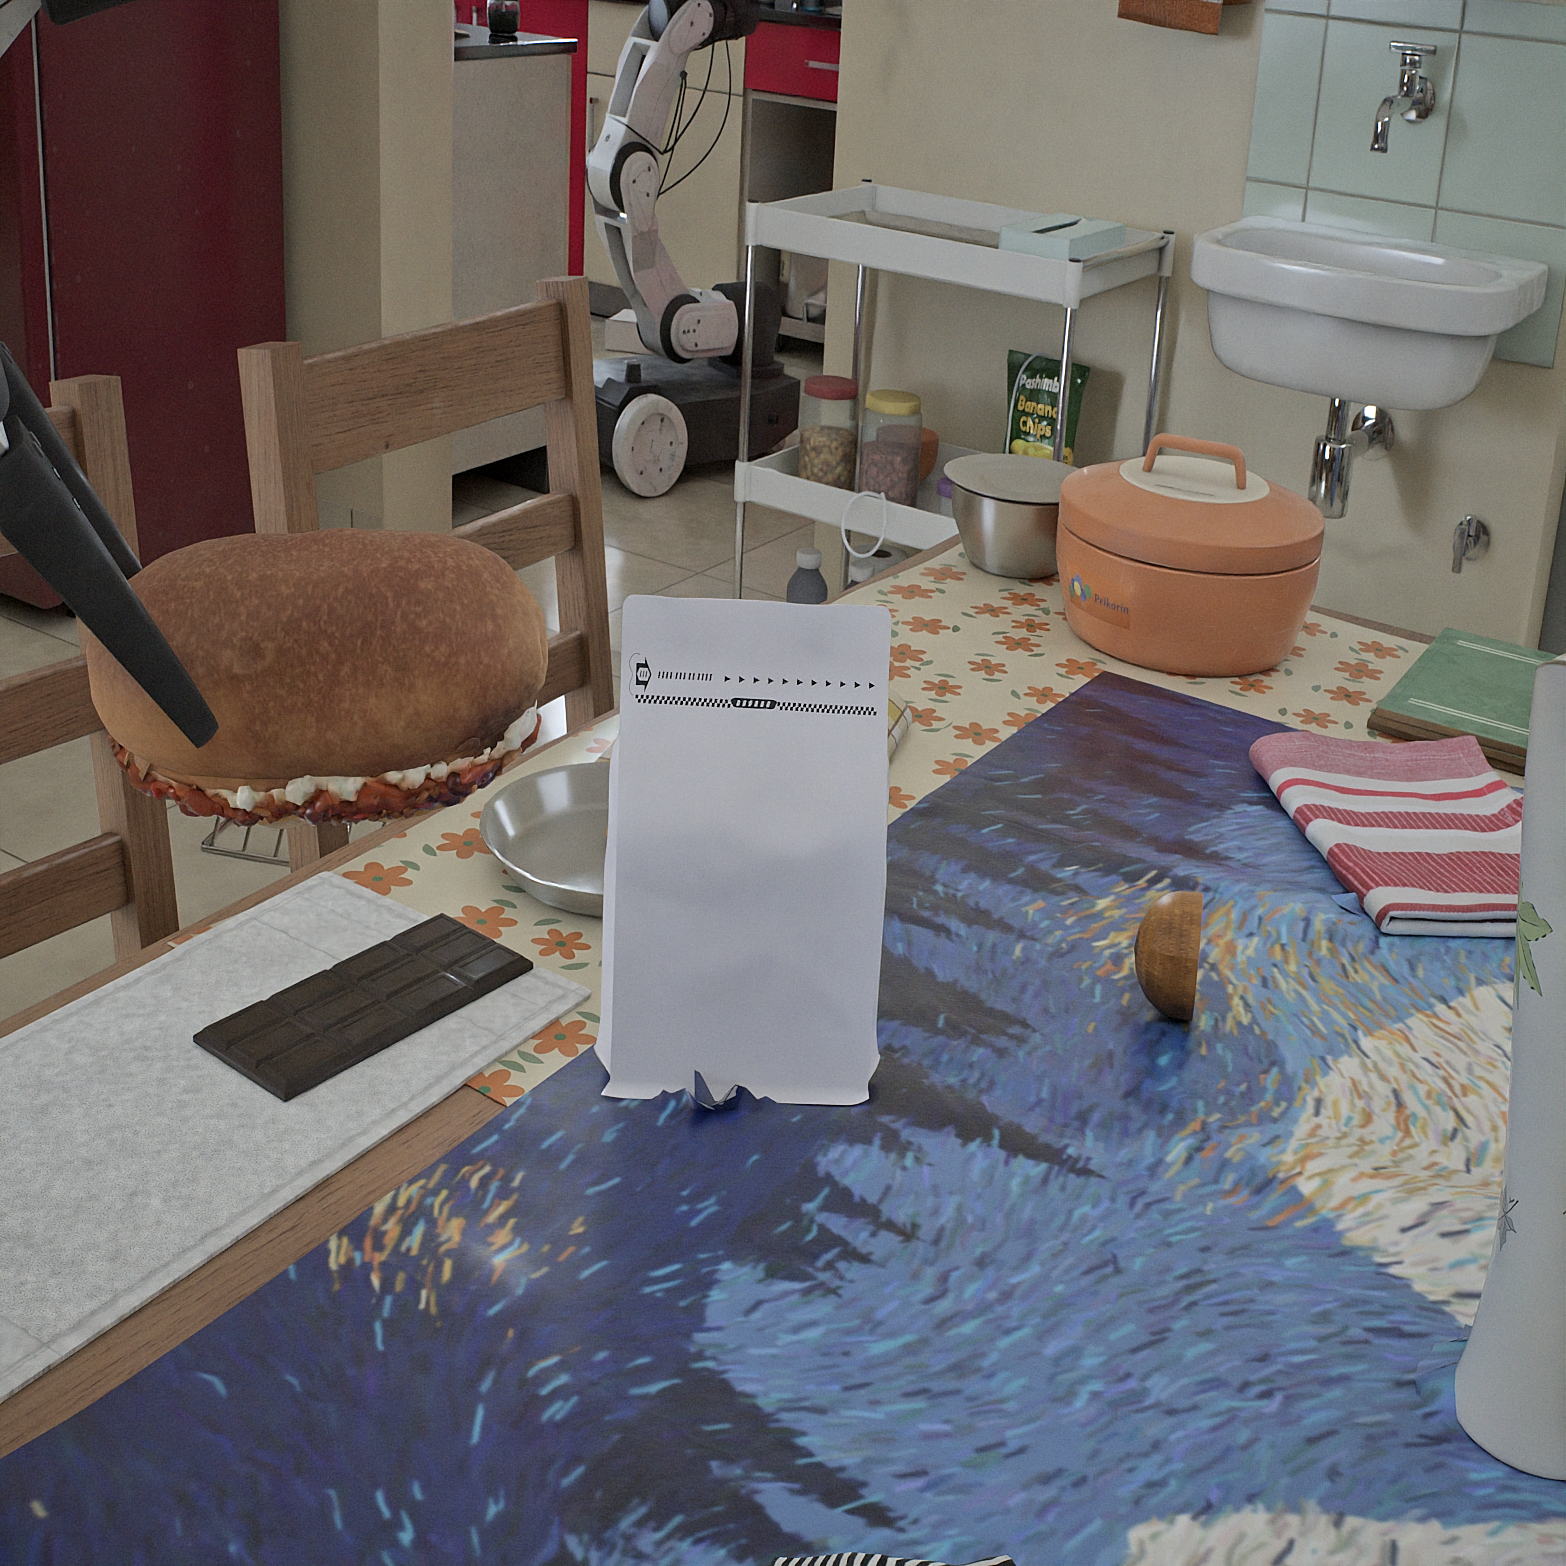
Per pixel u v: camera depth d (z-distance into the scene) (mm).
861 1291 857
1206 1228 913
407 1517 726
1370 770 1374
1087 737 1430
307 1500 730
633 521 4752
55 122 3642
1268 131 3048
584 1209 897
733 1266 868
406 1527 722
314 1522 721
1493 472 2974
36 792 3235
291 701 592
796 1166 936
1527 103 2836
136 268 3861
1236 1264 891
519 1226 882
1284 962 1149
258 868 3055
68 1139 914
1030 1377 816
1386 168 2962
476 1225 881
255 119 4046
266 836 3153
